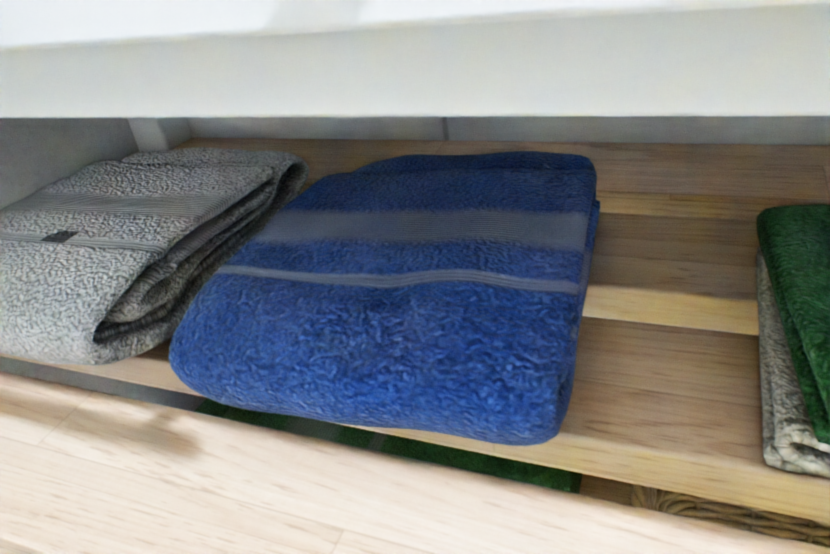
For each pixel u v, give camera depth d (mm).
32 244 341
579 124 477
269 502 242
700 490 238
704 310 308
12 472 275
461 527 222
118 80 126
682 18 85
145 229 336
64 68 130
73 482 265
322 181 376
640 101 92
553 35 92
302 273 287
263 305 269
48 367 580
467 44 97
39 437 291
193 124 613
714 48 85
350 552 220
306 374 242
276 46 109
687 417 246
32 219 368
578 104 96
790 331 239
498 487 233
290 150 535
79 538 241
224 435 275
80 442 284
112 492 258
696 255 331
